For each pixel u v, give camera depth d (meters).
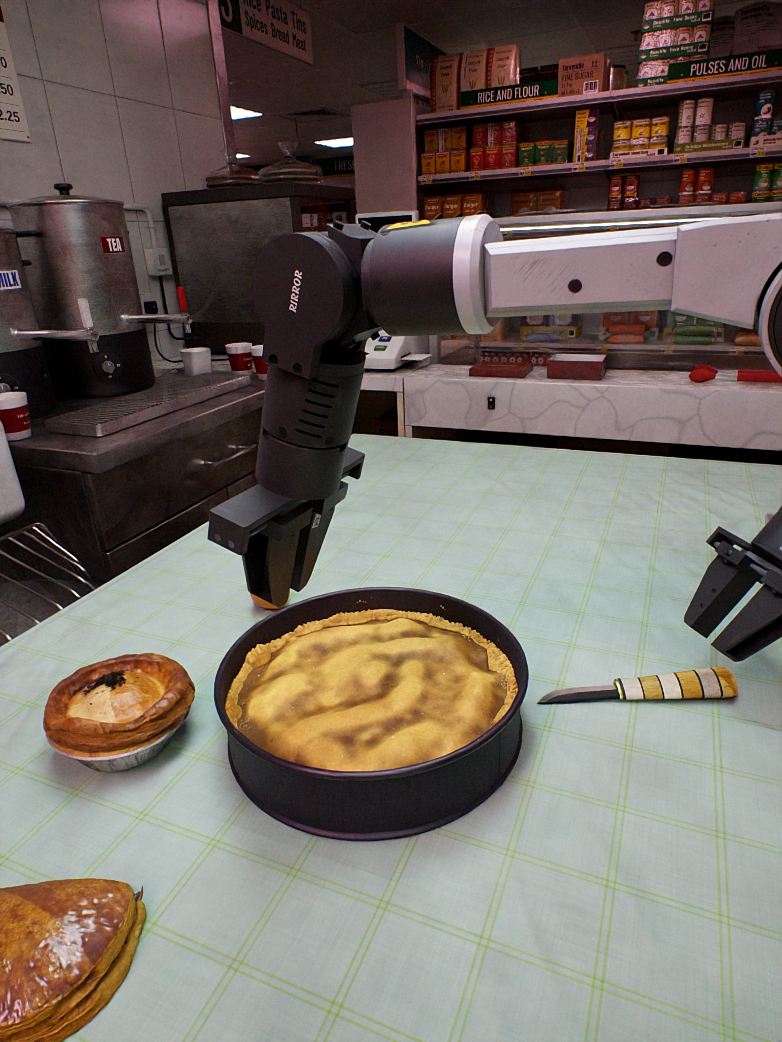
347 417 0.402
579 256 0.298
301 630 0.677
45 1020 0.366
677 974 0.388
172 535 1.435
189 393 1.503
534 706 0.615
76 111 1.786
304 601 0.679
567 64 3.260
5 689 0.674
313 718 0.537
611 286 0.297
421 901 0.438
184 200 2.037
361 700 0.564
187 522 1.476
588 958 0.399
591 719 0.595
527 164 3.394
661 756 0.549
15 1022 0.360
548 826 0.489
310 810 0.483
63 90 1.743
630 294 0.295
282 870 0.465
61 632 0.772
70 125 1.775
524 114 3.430
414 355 1.823
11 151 1.634
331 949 0.411
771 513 1.000
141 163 2.012
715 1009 0.370
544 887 0.444
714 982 0.383
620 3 3.553
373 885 0.451
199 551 0.963
